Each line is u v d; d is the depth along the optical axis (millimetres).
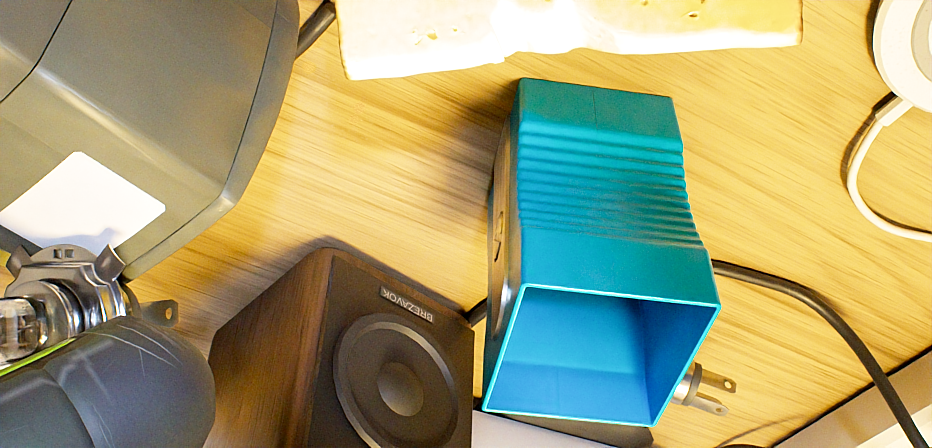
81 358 79
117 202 271
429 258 457
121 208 272
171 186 268
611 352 385
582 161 361
